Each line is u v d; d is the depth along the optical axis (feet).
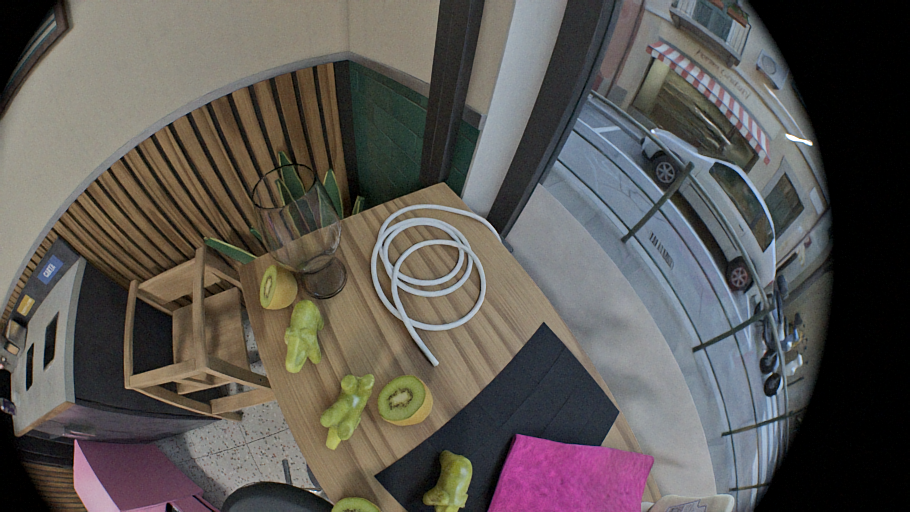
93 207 1.005
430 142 1.090
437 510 0.383
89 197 0.923
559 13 0.537
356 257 0.904
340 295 0.820
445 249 0.942
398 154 1.783
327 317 0.776
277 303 0.695
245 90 1.442
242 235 2.607
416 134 1.455
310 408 0.615
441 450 0.566
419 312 0.802
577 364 0.699
